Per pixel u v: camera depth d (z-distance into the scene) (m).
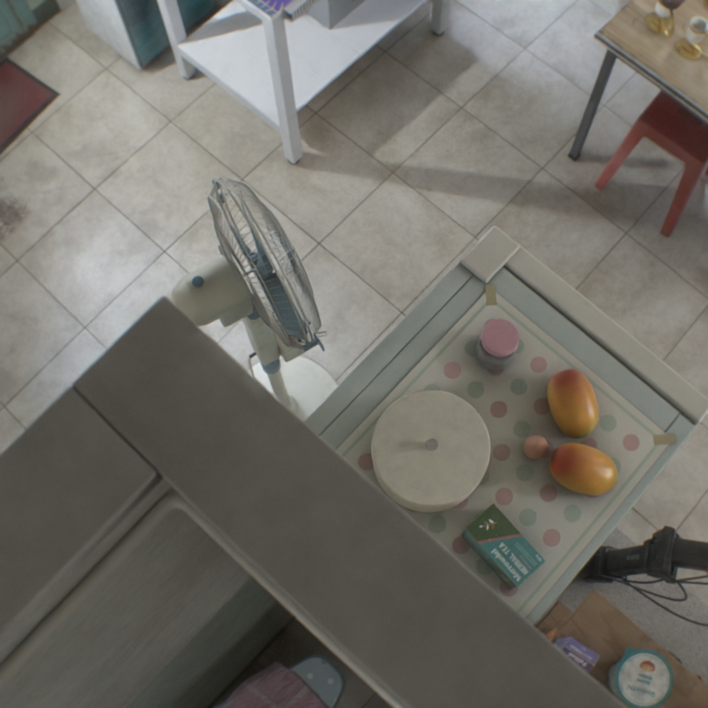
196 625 1.609
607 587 2.121
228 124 3.449
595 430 1.623
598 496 1.585
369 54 3.547
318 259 3.267
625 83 3.506
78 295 3.231
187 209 3.335
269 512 0.852
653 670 1.326
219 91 3.498
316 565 0.836
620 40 2.673
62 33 3.606
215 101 3.483
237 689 2.003
